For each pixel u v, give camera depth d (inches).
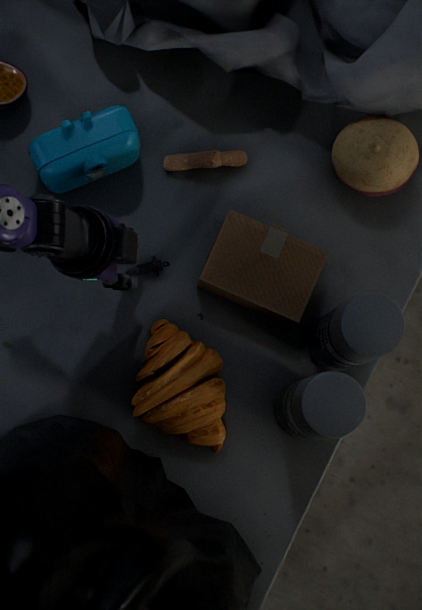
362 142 42.20
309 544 72.07
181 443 42.84
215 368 41.25
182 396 40.67
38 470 28.97
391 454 73.24
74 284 43.46
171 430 41.40
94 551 27.89
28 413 42.64
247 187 44.47
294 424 38.52
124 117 41.18
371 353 36.05
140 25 43.70
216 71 45.08
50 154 40.66
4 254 43.46
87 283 43.50
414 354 74.30
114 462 33.82
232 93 44.99
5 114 44.26
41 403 42.72
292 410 37.77
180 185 44.31
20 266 43.43
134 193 44.14
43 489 28.26
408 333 74.48
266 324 43.72
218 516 42.54
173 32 41.57
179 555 30.58
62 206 33.01
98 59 44.83
